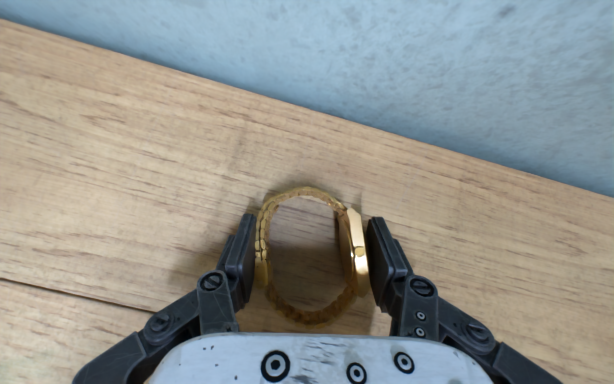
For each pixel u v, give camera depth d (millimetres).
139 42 179
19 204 144
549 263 178
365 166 176
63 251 142
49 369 130
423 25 115
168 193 155
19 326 132
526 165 212
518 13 100
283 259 156
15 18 187
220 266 111
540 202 188
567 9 95
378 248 117
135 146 158
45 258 140
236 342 71
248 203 160
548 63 118
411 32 120
